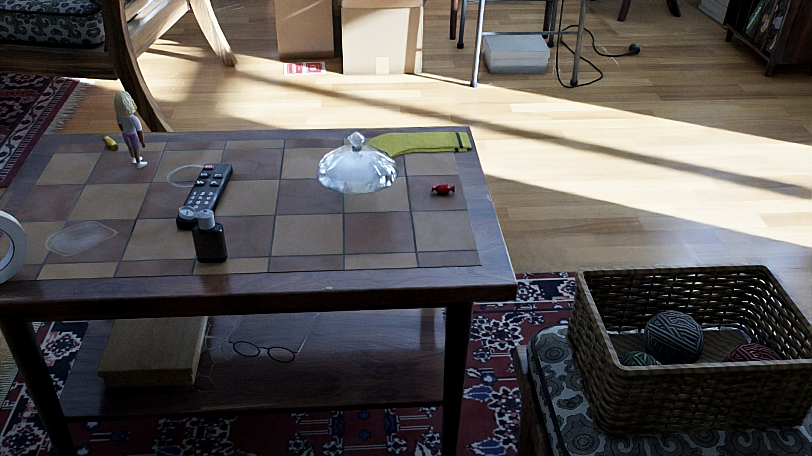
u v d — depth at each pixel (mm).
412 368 1326
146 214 1159
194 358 1278
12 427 1439
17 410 1473
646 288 1130
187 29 3195
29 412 1469
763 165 2309
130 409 1242
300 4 2821
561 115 2572
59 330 1660
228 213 1164
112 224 1136
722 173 2266
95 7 2219
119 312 1012
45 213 1158
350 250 1090
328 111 2575
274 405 1253
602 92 2728
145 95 2259
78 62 2223
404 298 1032
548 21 3116
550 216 2064
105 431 1434
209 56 2957
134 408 1243
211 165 1240
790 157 2352
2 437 1419
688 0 3592
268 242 1103
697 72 2888
